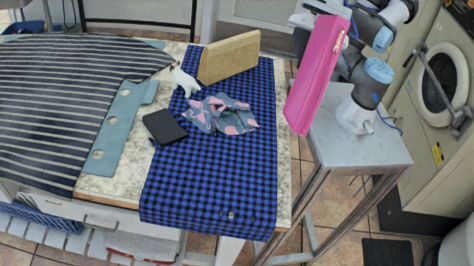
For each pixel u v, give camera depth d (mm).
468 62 916
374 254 1543
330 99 915
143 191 717
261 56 1054
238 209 702
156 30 2524
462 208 1308
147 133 821
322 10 474
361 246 1583
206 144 806
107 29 2559
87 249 1523
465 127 955
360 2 682
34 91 893
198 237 1598
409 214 1453
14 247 1489
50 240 1329
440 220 1453
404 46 1364
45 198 853
